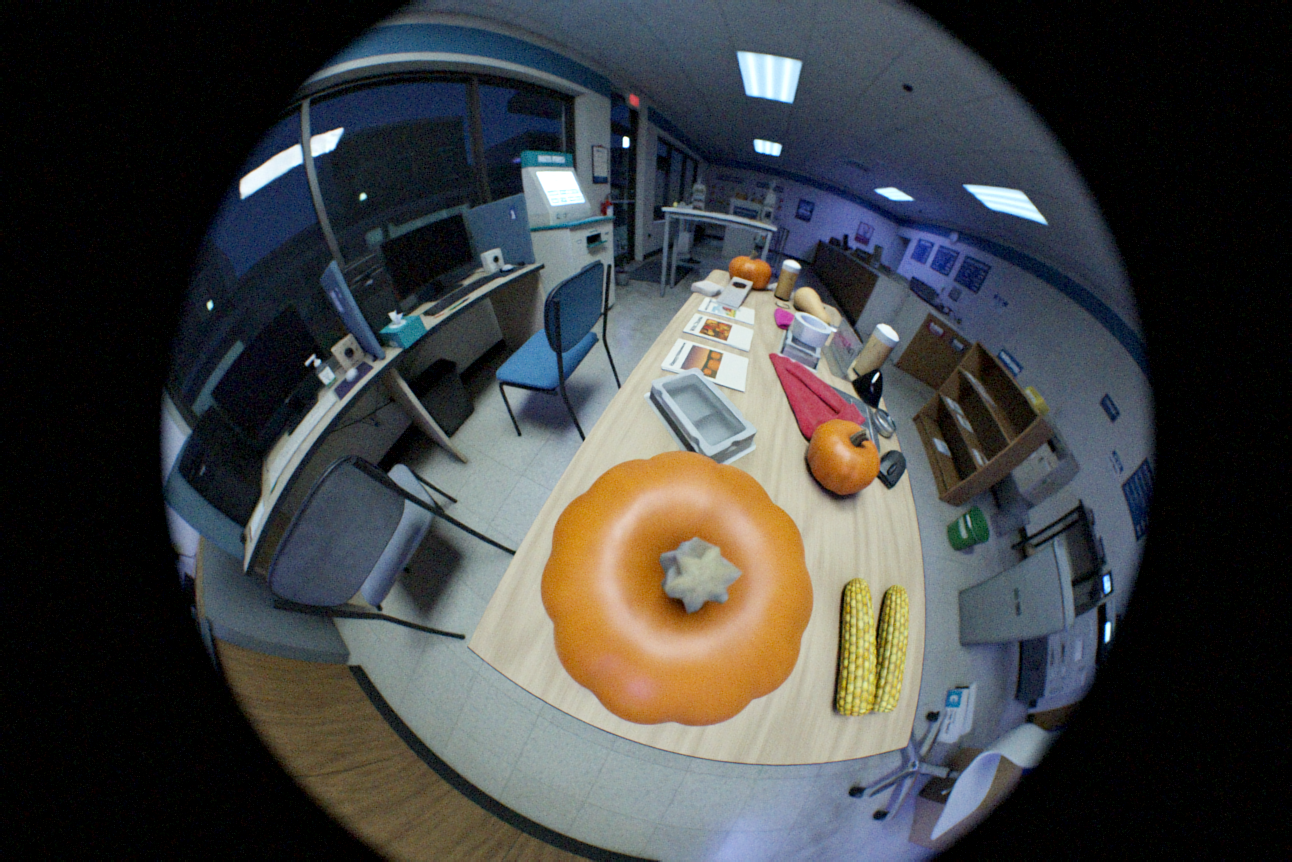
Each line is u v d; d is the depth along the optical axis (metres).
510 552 0.884
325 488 0.212
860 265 2.590
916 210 2.387
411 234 0.606
